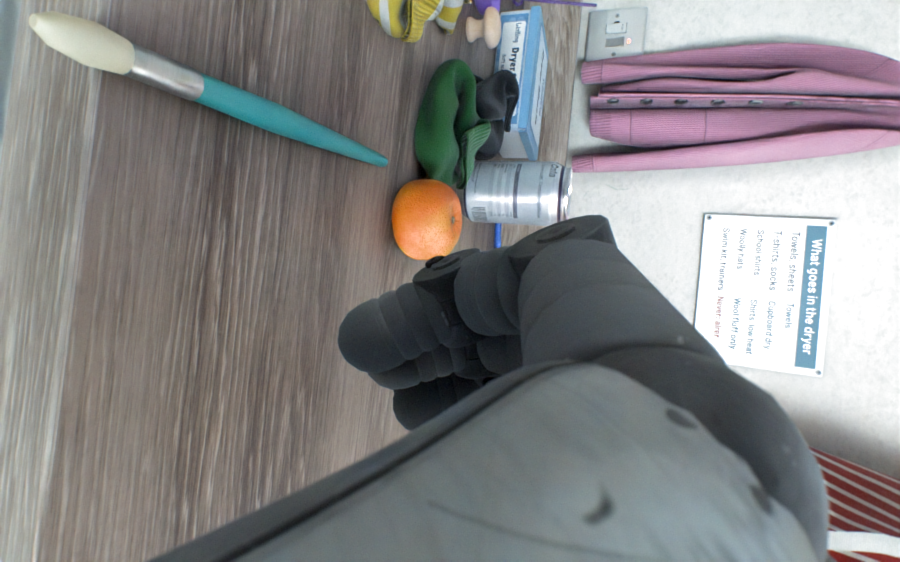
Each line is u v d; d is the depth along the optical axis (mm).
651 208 651
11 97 140
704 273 619
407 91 329
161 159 151
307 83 220
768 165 608
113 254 139
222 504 192
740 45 589
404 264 354
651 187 653
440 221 300
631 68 613
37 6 139
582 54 695
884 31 576
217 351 181
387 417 350
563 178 429
